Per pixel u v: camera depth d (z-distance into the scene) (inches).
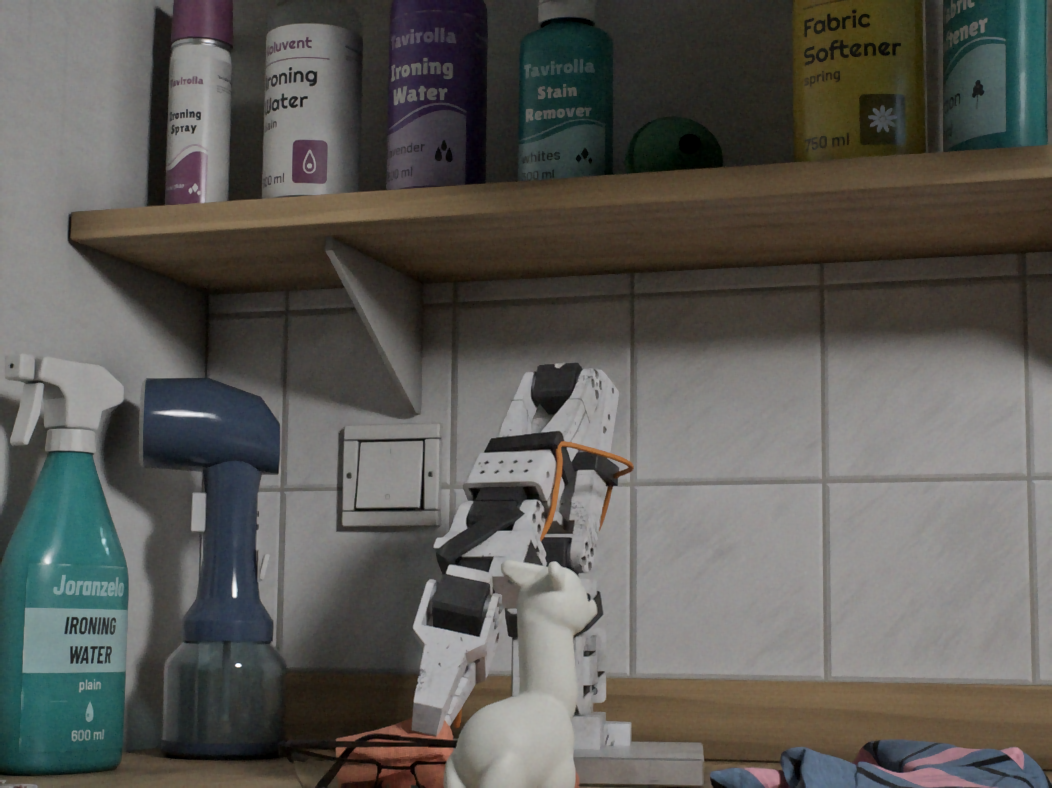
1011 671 52.32
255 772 47.78
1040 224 49.93
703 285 56.49
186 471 59.87
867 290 54.92
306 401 60.10
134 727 56.22
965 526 53.20
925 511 53.60
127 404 56.38
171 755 52.69
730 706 54.14
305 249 54.17
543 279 58.11
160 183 58.76
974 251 53.49
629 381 56.83
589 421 47.61
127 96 56.92
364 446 58.93
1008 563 52.71
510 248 53.74
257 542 60.01
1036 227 50.30
